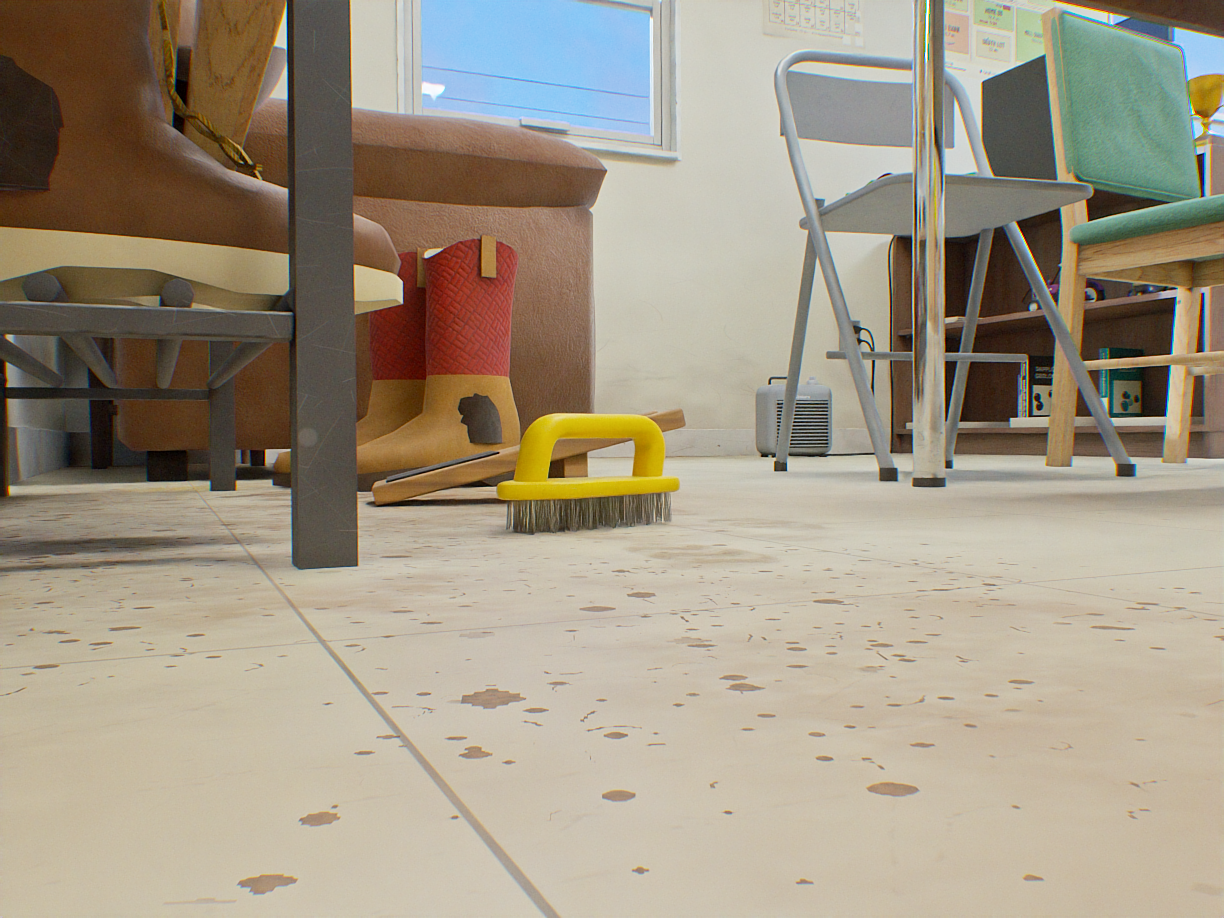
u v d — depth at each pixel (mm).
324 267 537
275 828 180
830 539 671
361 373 1748
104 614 401
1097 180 2081
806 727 239
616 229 3373
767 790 197
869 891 153
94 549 641
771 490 1276
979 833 175
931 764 212
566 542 663
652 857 166
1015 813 184
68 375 2740
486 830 178
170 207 564
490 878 159
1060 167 2079
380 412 1478
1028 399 3407
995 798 192
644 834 176
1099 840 172
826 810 186
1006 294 3720
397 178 1756
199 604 424
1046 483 1407
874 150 3783
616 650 327
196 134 1215
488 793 197
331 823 182
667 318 3452
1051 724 241
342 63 539
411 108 3127
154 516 913
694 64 3480
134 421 1608
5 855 169
